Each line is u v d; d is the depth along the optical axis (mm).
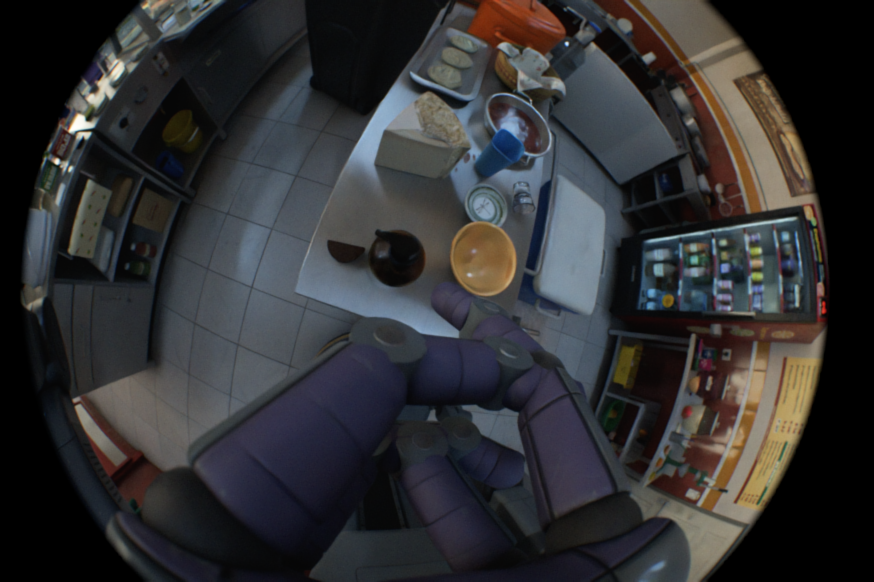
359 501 59
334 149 1215
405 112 326
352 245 392
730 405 645
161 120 686
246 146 1068
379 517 411
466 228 388
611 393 1493
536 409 60
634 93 985
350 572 146
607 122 1365
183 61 352
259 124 1083
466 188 473
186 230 970
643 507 923
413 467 73
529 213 512
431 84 437
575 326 1630
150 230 792
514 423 1481
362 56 790
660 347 1494
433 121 334
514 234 499
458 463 79
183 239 965
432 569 166
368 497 477
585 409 53
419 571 161
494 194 472
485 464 82
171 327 930
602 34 1397
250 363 1079
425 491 65
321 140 1194
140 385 801
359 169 418
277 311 1132
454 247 385
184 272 969
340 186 409
